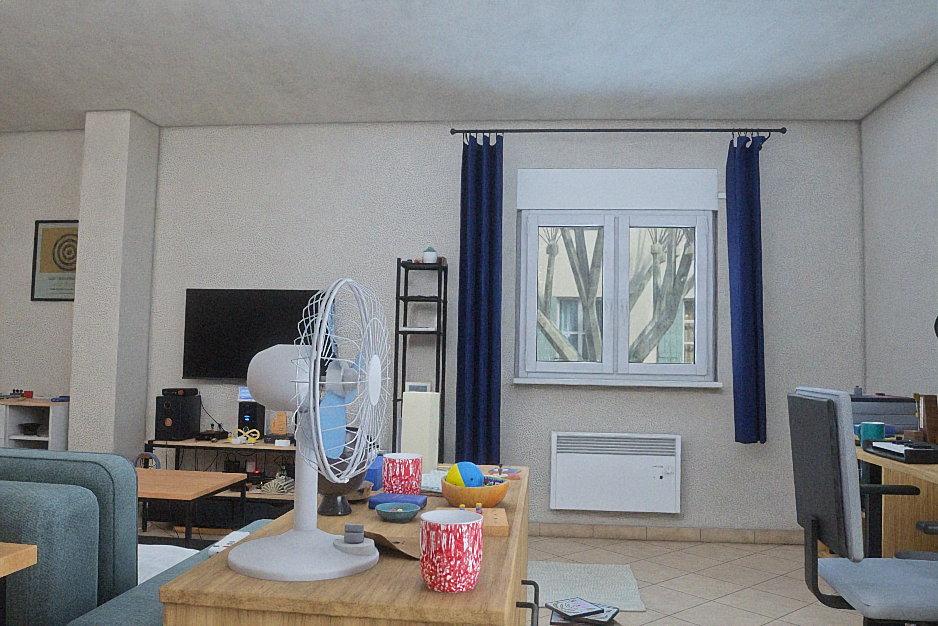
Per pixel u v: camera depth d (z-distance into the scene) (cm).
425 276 454.8
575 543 420.5
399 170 460.6
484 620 89.6
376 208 460.5
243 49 353.3
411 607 90.5
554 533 436.5
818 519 198.7
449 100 421.6
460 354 433.3
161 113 450.4
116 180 441.0
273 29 330.9
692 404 434.1
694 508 430.3
